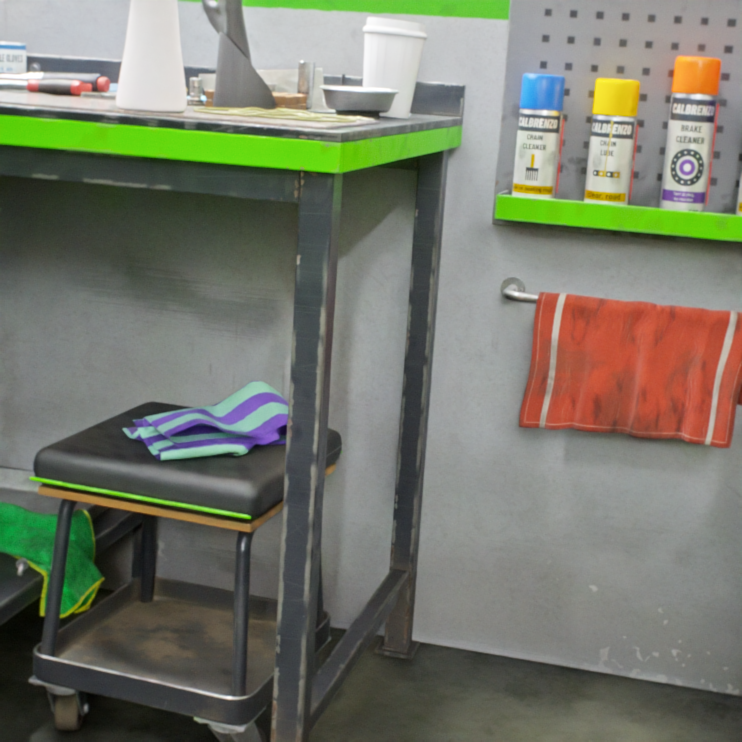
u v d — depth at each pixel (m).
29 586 1.929
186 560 2.388
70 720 1.906
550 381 2.069
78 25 2.244
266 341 2.269
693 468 2.129
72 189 2.305
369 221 2.184
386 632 2.252
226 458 1.804
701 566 2.156
